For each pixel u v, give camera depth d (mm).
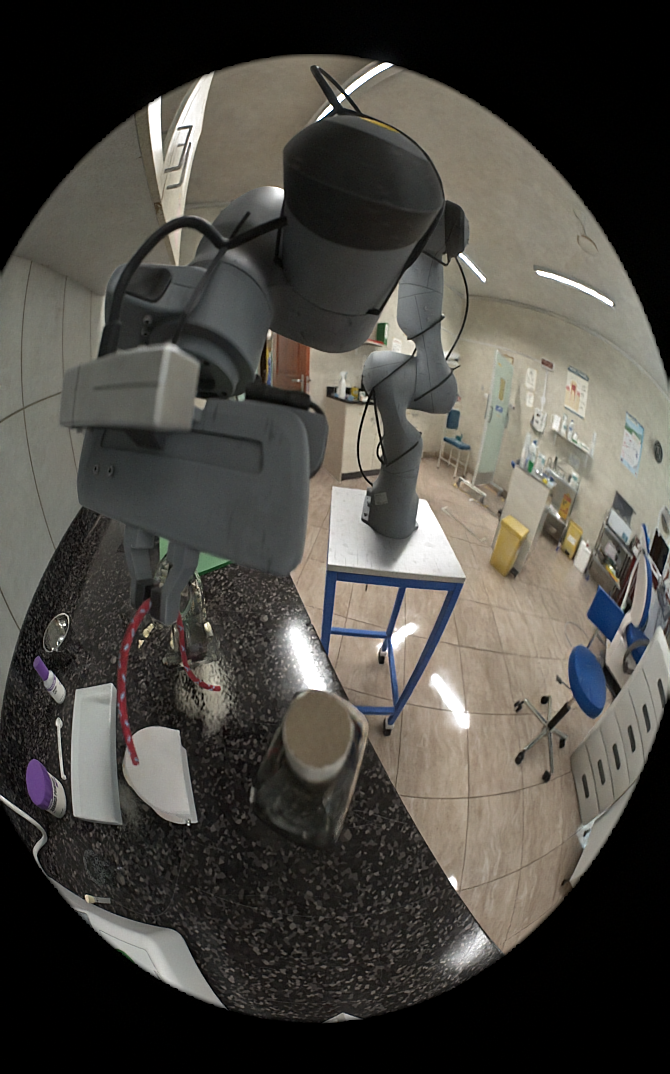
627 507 995
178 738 161
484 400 3347
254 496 122
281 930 70
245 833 140
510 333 2420
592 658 504
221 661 275
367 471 3229
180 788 127
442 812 640
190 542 122
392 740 934
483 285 2224
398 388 484
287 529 121
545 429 2338
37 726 106
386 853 127
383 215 65
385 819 153
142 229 214
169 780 125
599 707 323
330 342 171
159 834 113
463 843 498
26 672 130
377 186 52
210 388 156
